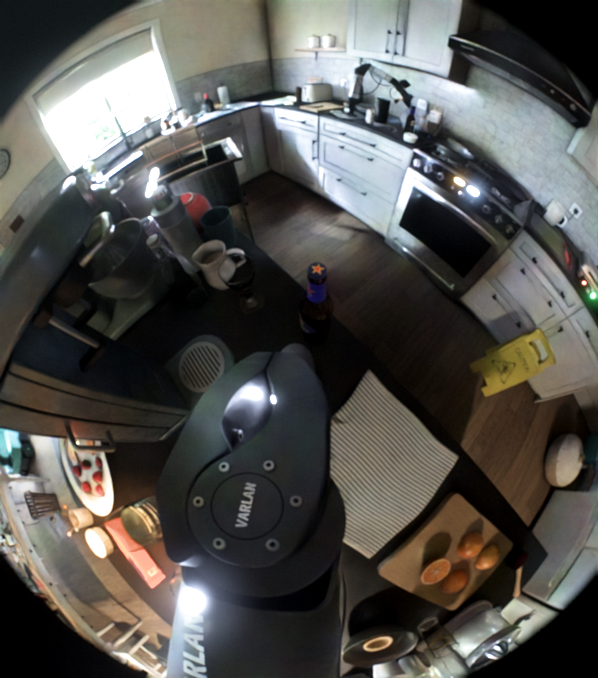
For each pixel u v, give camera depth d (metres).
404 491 0.377
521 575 0.190
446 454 0.398
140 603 0.596
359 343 0.499
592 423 0.950
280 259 1.732
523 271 0.864
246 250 0.605
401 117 1.086
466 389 1.326
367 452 0.413
